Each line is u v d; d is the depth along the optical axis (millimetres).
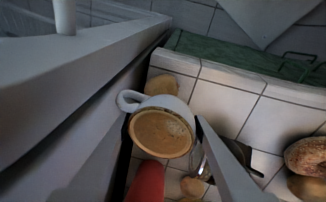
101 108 216
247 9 926
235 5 924
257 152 358
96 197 91
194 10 972
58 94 123
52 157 137
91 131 204
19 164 122
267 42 984
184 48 528
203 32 1017
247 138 345
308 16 934
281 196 403
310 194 331
